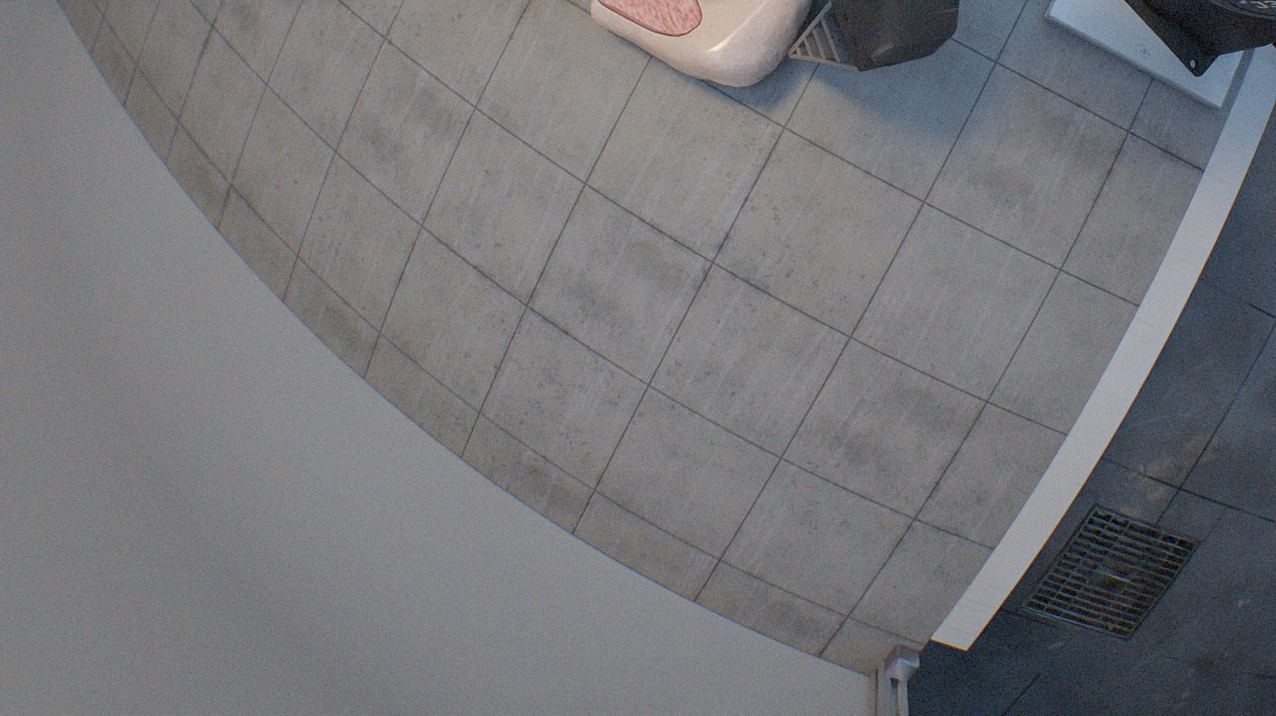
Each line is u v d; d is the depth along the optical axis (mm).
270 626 157
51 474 127
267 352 320
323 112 403
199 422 228
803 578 359
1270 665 1047
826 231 400
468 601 253
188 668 110
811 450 376
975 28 422
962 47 420
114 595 111
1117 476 1149
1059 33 422
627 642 288
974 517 369
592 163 404
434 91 408
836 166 407
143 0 412
